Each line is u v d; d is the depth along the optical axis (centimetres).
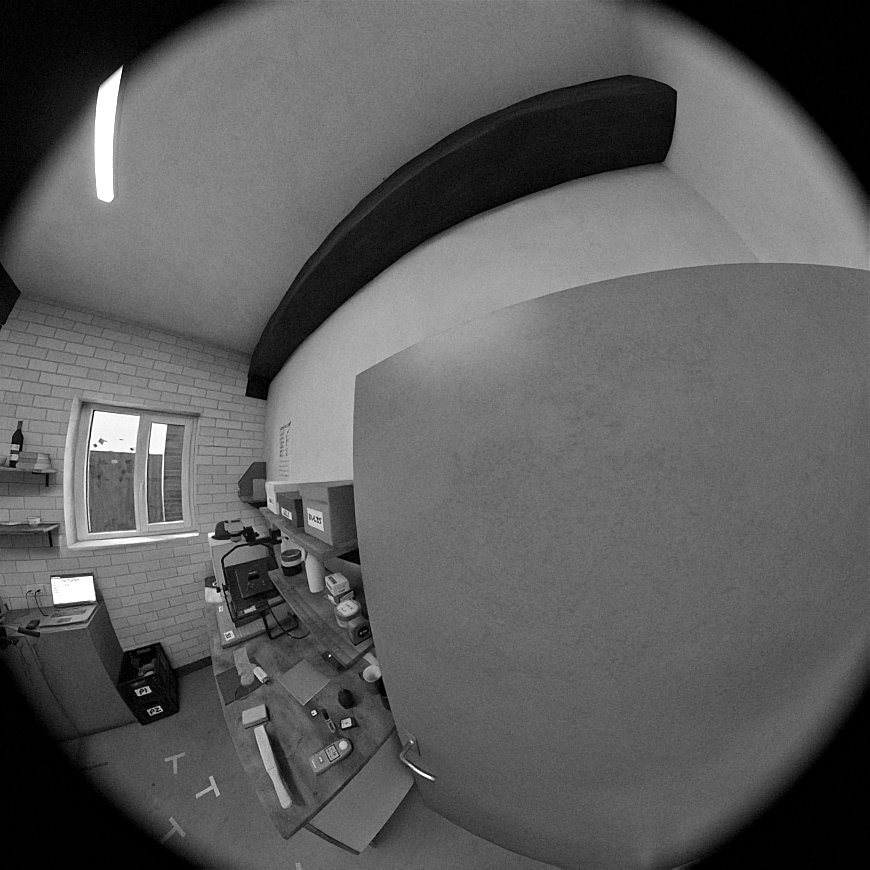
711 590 7.5
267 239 54.1
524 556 18.5
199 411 102.4
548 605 16.2
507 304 41.4
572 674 12.9
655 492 12.4
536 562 17.7
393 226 50.3
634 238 24.3
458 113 20.7
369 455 33.3
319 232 60.4
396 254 63.3
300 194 40.4
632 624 11.2
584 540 15.5
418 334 55.3
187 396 93.2
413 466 27.6
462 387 24.2
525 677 15.6
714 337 8.9
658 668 8.1
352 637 35.6
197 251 40.7
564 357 17.7
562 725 11.0
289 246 62.3
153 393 69.2
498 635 18.5
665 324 11.8
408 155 35.0
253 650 47.8
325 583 59.7
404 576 27.3
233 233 43.3
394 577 28.5
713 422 9.5
